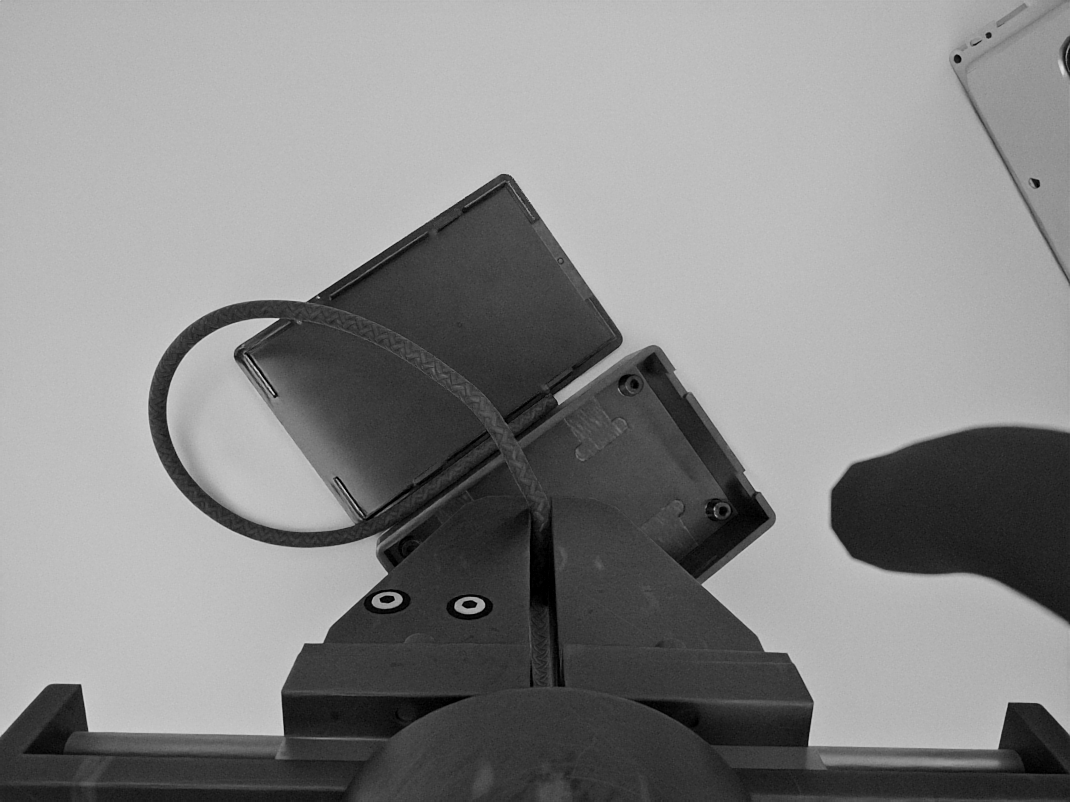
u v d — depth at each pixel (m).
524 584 0.155
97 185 0.236
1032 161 0.280
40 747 0.113
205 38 0.244
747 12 0.278
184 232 0.240
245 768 0.107
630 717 0.097
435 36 0.257
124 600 0.231
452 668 0.119
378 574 0.244
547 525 0.187
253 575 0.238
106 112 0.237
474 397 0.188
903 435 0.280
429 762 0.092
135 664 0.230
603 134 0.266
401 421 0.245
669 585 0.156
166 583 0.233
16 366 0.229
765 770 0.109
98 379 0.233
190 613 0.234
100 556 0.230
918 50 0.290
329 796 0.104
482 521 0.181
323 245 0.247
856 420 0.277
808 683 0.268
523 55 0.262
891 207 0.284
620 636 0.139
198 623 0.234
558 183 0.262
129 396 0.234
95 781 0.104
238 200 0.243
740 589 0.265
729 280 0.271
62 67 0.236
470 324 0.251
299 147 0.247
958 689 0.278
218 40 0.245
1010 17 0.279
